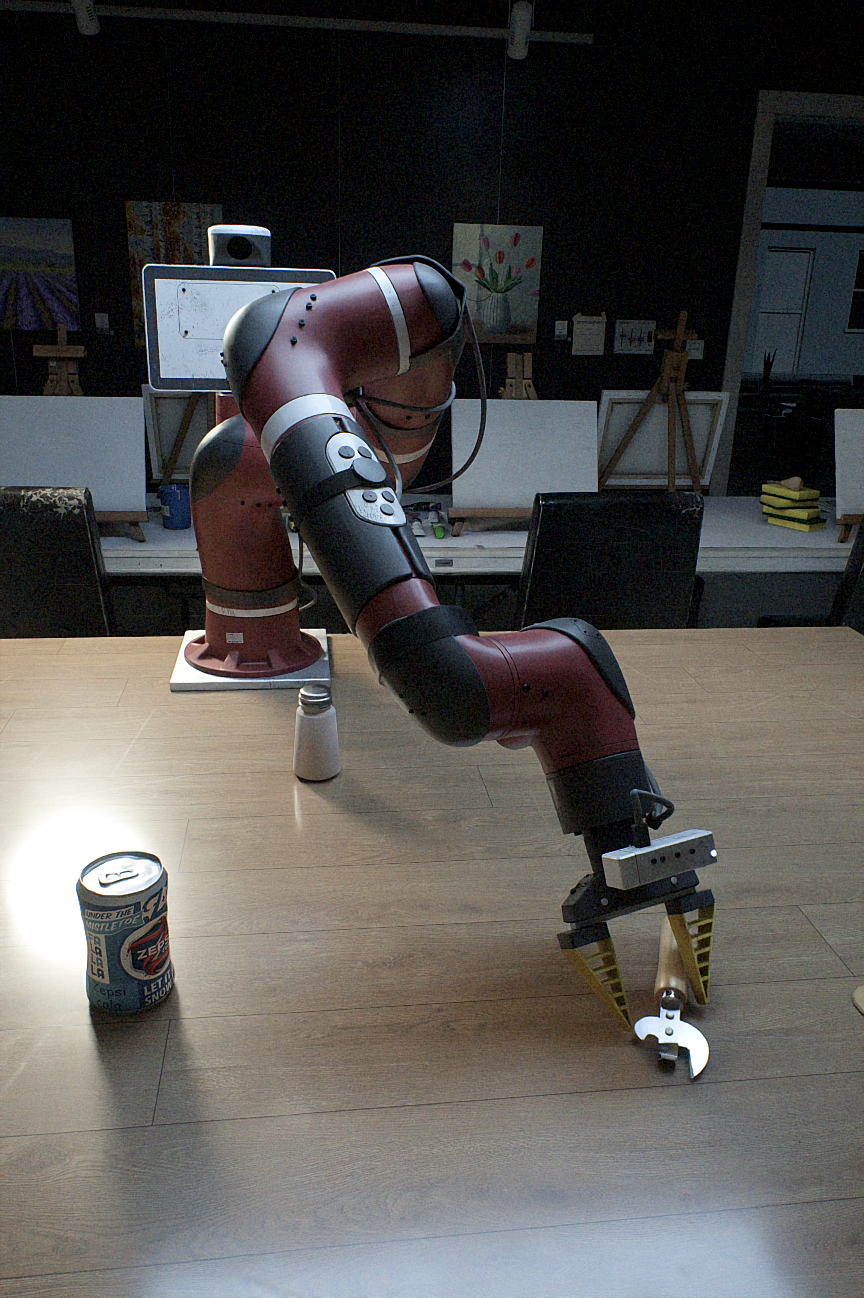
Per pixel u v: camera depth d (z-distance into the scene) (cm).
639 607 231.1
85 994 81.0
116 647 158.1
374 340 93.3
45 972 83.4
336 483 82.0
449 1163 66.3
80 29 336.8
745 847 105.7
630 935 90.6
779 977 85.5
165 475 303.7
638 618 232.5
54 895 93.9
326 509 81.7
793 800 116.0
